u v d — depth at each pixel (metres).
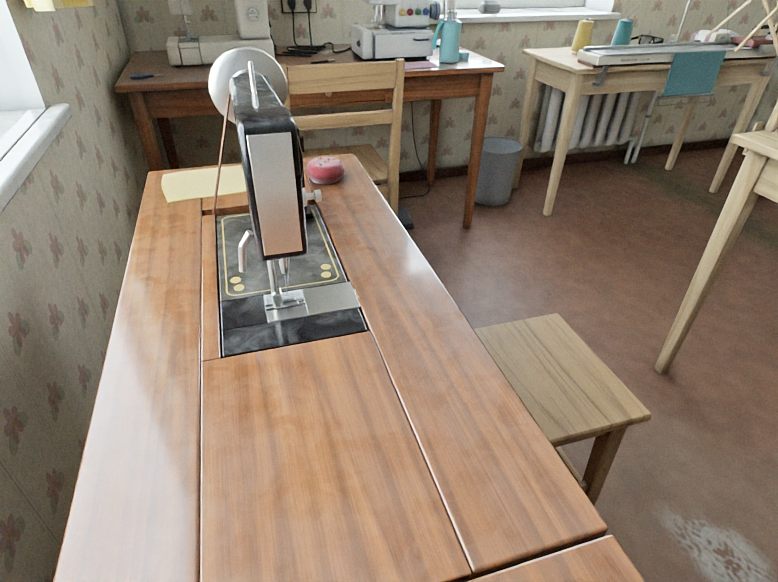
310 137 2.582
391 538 0.406
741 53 2.265
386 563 0.389
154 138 1.780
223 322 0.628
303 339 0.604
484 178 2.553
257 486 0.442
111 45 1.807
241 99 0.632
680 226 2.477
